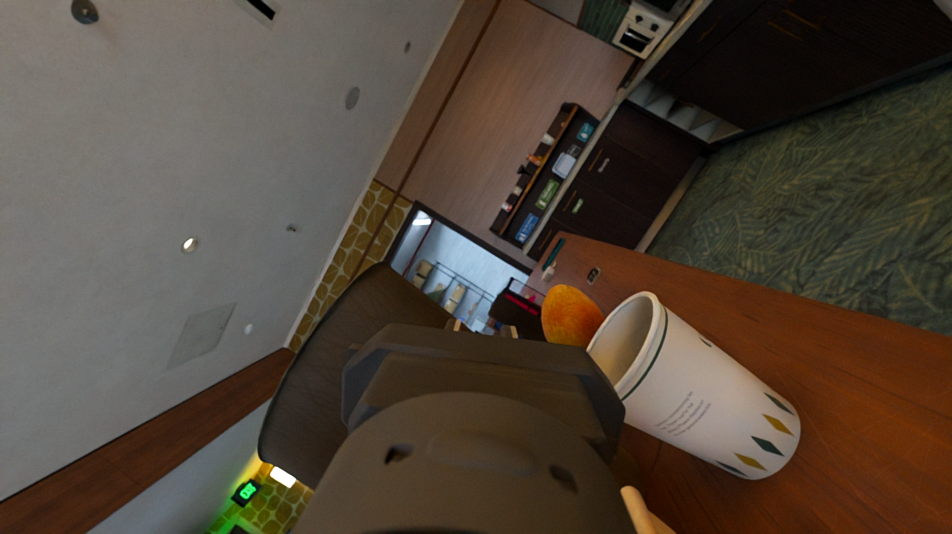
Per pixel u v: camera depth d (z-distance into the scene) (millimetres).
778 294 314
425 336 173
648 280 572
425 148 4172
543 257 1946
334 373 281
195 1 1647
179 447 2936
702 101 2565
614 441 159
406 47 3541
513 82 3936
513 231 4083
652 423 241
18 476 2171
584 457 91
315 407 283
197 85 1864
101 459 2585
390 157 4252
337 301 292
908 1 1298
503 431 87
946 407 177
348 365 167
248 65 2065
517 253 4124
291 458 309
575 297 579
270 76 2243
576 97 3847
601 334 312
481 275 8057
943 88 1455
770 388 250
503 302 856
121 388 2540
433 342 167
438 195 4205
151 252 2159
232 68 1987
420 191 4235
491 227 4120
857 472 195
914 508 169
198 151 2075
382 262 352
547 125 3925
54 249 1678
